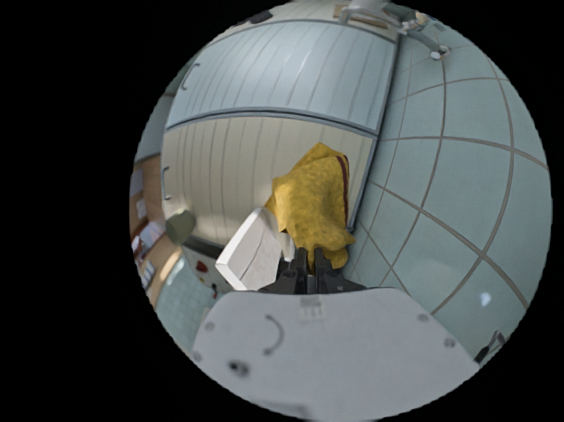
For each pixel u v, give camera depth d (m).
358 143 0.261
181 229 0.159
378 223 0.247
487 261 0.056
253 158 0.224
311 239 0.132
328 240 0.140
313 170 0.195
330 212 0.246
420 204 0.154
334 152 0.248
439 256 0.112
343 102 0.218
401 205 0.191
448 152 0.111
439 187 0.126
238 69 0.112
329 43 0.134
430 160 0.140
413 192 0.169
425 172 0.149
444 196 0.118
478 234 0.073
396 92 0.206
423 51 0.084
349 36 0.123
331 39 0.126
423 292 0.118
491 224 0.060
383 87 0.212
